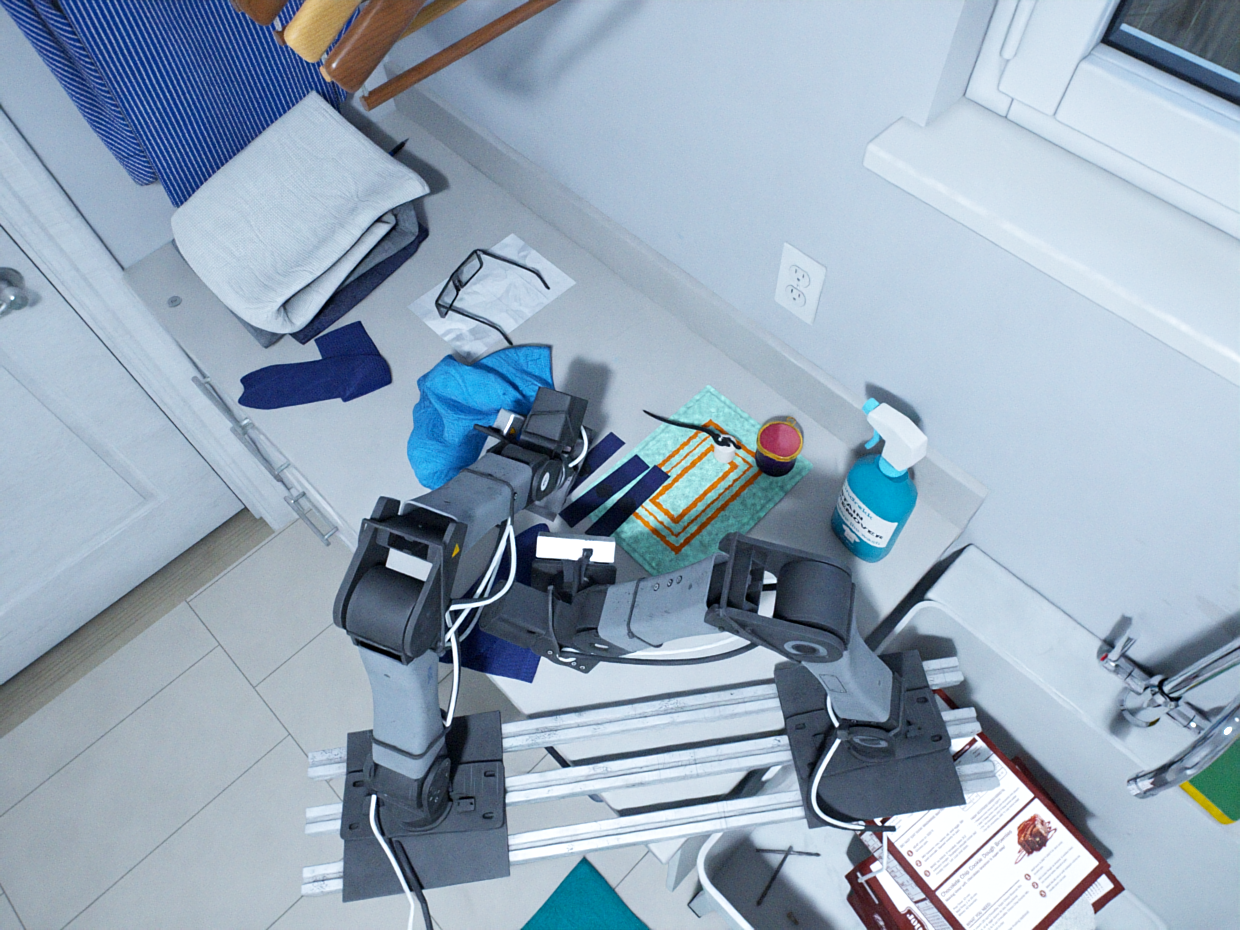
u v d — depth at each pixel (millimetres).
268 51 1428
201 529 2234
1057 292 891
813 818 1020
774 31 944
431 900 1834
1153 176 813
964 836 1071
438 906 1828
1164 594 1056
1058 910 1023
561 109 1344
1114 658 1104
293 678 2082
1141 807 1159
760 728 1110
